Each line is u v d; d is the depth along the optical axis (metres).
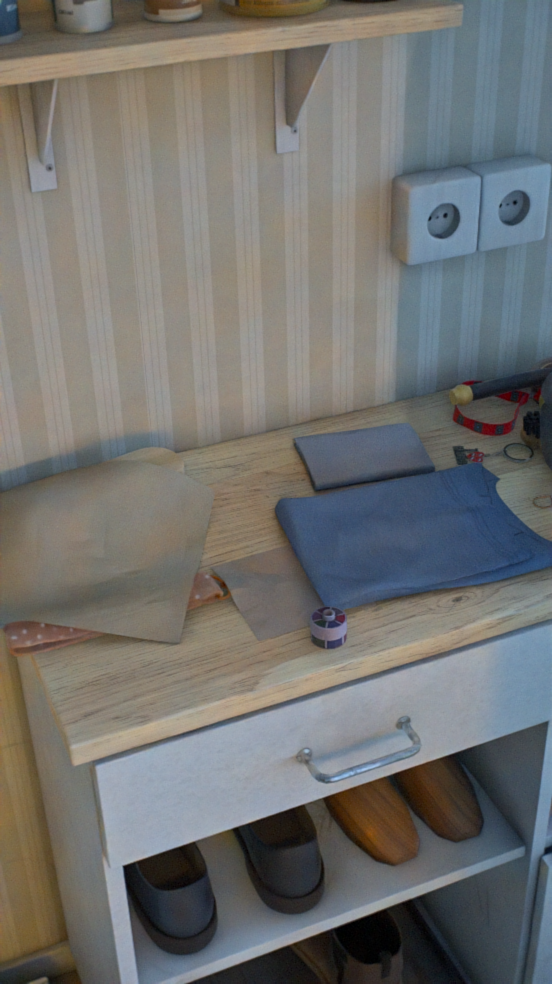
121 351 1.243
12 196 1.120
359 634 1.069
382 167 1.255
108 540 1.156
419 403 1.405
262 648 1.057
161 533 1.182
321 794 1.107
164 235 1.198
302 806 1.289
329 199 1.250
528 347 1.452
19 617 1.086
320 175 1.232
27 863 1.554
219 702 1.003
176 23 1.001
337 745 1.083
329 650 1.052
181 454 1.324
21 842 1.532
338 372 1.362
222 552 1.174
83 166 1.132
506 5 1.219
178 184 1.178
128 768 0.996
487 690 1.126
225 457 1.317
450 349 1.408
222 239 1.225
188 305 1.247
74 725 0.984
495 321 1.413
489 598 1.107
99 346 1.231
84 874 1.236
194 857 1.265
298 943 1.596
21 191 1.121
